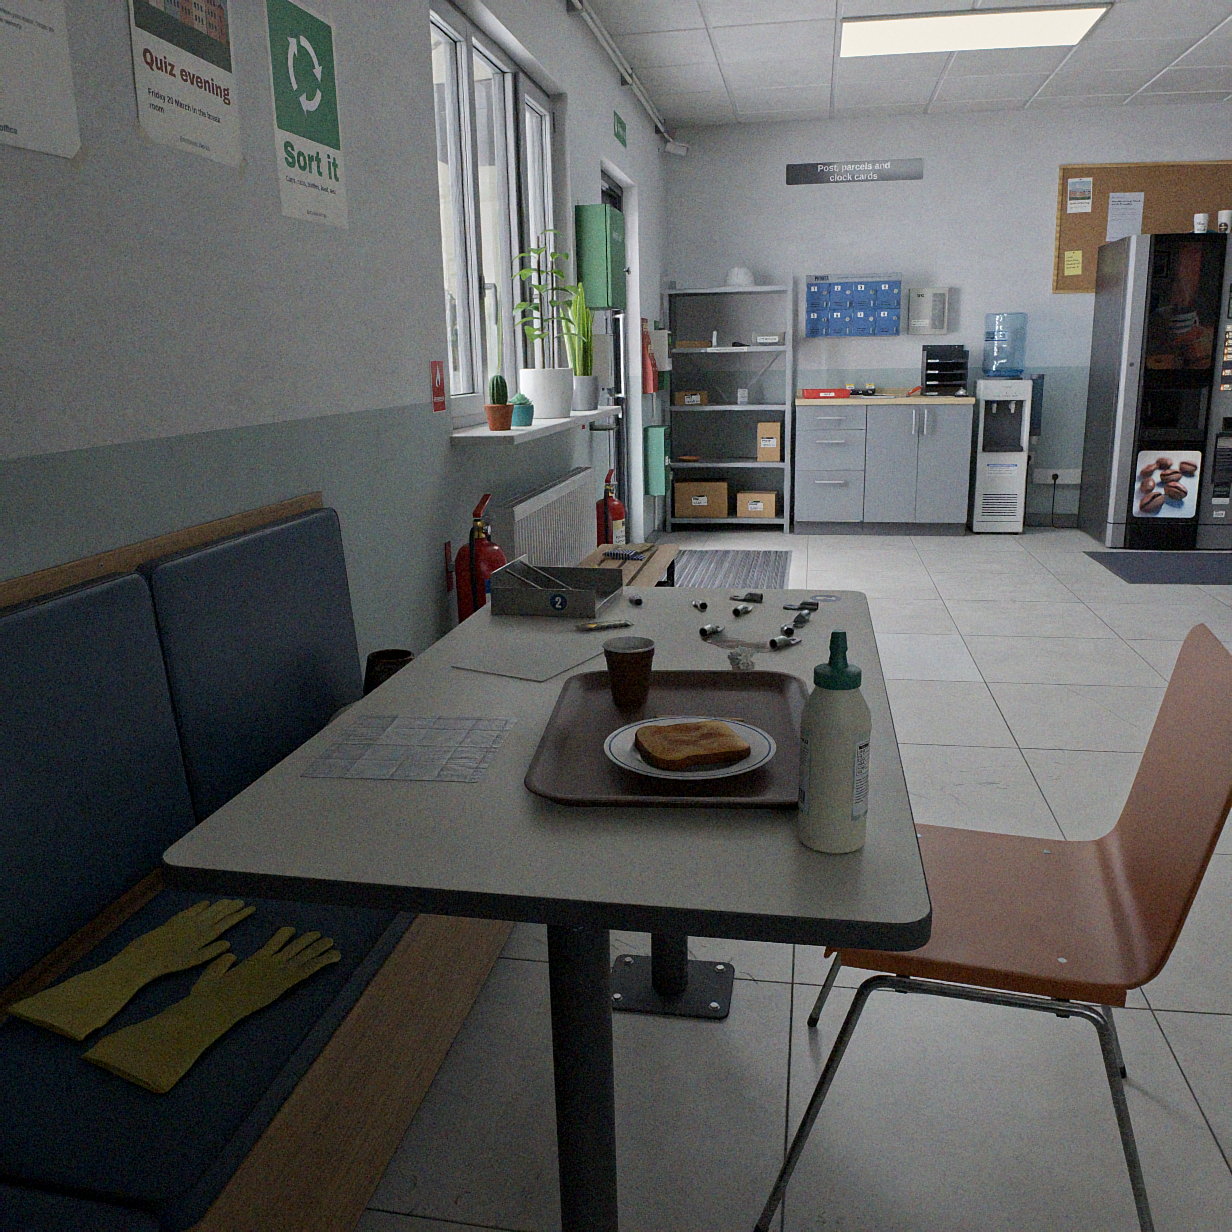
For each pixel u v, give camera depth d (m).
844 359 6.940
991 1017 1.833
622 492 6.141
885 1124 1.582
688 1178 1.488
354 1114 1.309
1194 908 2.163
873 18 4.553
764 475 7.241
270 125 1.866
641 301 5.976
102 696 1.373
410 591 2.610
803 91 5.882
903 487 6.573
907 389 6.893
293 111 1.945
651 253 6.300
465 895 0.869
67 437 1.376
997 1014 1.841
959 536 6.651
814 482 6.674
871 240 6.716
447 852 0.938
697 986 1.943
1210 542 5.993
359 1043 1.322
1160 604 4.768
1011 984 1.223
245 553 1.741
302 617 1.924
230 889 0.915
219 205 1.714
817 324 6.713
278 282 1.918
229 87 1.726
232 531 1.769
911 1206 1.421
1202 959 1.978
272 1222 1.100
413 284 2.571
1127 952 1.236
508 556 3.165
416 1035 1.522
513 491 3.494
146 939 1.303
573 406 4.051
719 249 6.914
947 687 3.667
